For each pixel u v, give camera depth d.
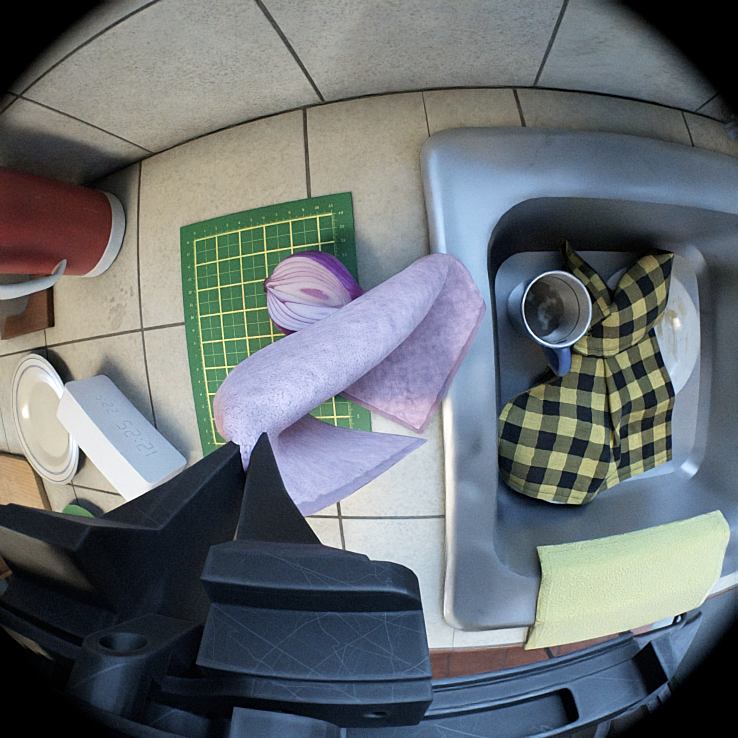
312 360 0.156
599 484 0.424
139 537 0.061
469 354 0.325
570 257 0.432
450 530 0.339
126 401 0.396
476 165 0.301
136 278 0.378
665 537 0.320
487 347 0.323
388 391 0.343
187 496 0.082
